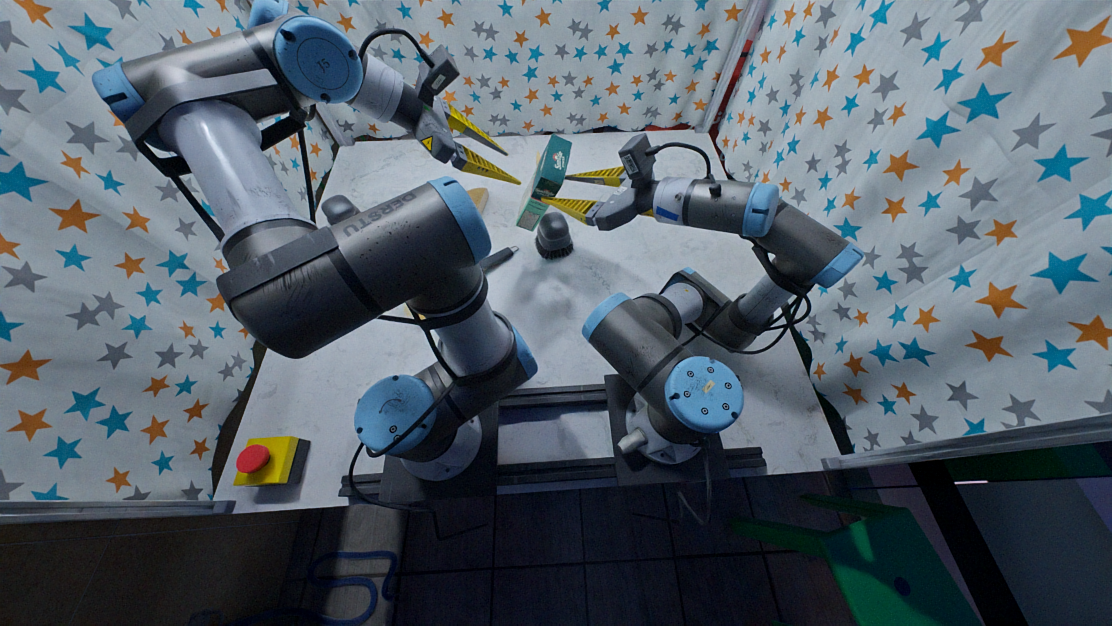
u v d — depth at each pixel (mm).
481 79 885
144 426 510
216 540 950
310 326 241
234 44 287
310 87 306
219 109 277
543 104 965
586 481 592
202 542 913
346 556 1191
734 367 689
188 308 581
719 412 411
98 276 465
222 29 654
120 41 491
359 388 665
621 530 1249
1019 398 394
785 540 1003
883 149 520
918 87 473
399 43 816
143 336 502
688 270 672
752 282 784
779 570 1196
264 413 642
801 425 637
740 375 682
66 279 427
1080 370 348
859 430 606
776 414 646
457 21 791
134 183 505
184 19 591
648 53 858
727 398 418
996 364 414
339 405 650
